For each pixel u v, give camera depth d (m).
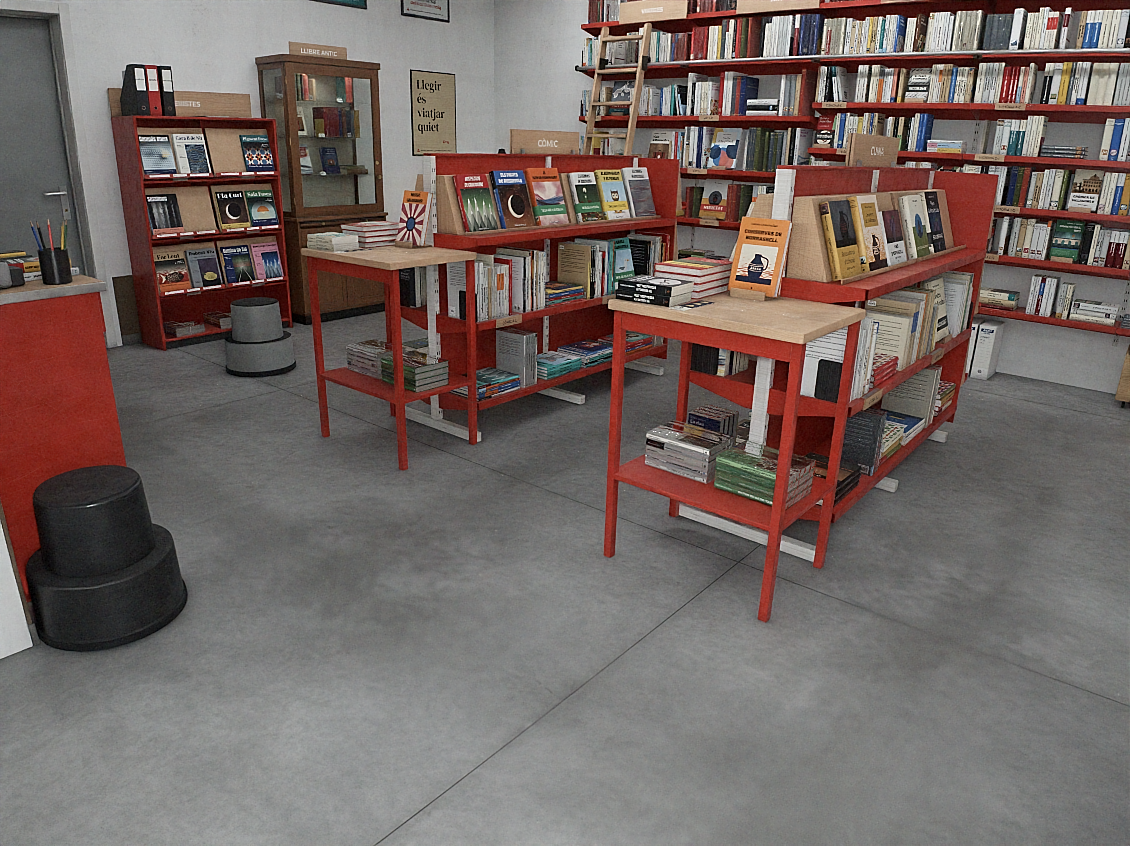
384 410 4.094
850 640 2.237
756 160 5.604
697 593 2.468
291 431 3.766
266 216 5.530
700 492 2.442
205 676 2.016
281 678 2.021
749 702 1.977
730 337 2.164
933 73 4.707
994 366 5.040
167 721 1.848
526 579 2.528
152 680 1.990
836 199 2.540
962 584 2.539
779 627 2.296
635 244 4.455
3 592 2.010
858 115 5.293
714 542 2.794
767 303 2.385
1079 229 4.463
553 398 4.352
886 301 2.912
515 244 3.978
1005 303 4.772
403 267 3.078
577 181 4.045
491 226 3.566
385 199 6.714
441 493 3.137
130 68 4.647
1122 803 1.646
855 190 2.871
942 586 2.527
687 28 5.944
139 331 5.348
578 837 1.569
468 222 3.463
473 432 3.629
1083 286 4.682
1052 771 1.743
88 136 4.812
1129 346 4.516
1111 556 2.728
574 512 3.002
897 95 4.930
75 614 2.055
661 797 1.674
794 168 2.396
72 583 2.047
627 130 6.540
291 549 2.673
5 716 1.831
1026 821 1.606
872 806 1.652
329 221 5.893
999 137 4.566
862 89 5.009
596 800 1.664
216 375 4.641
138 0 4.836
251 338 4.593
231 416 3.952
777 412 2.629
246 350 4.566
